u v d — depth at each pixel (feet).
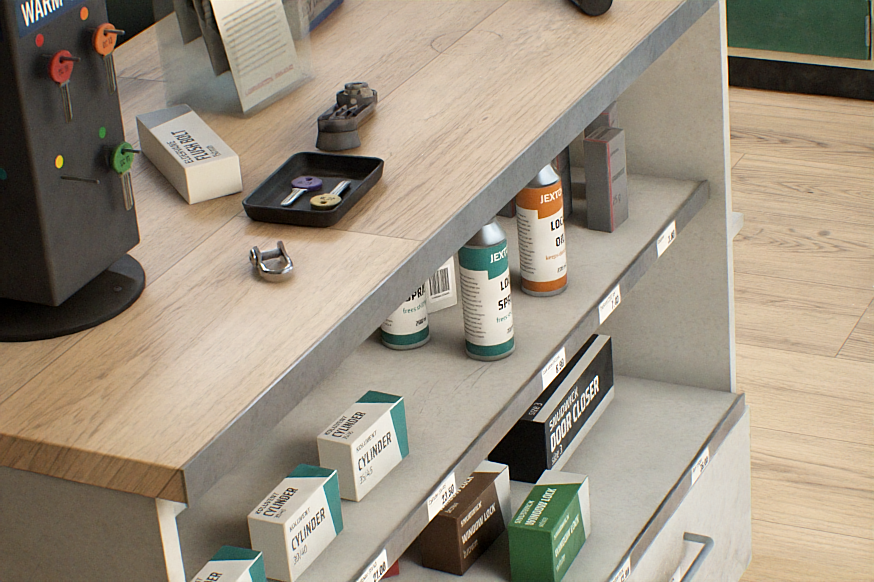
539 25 7.625
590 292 7.952
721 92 8.522
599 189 8.318
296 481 6.559
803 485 10.537
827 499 10.409
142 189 6.637
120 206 5.966
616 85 7.243
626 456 8.714
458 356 7.604
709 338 9.029
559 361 7.581
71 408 5.460
